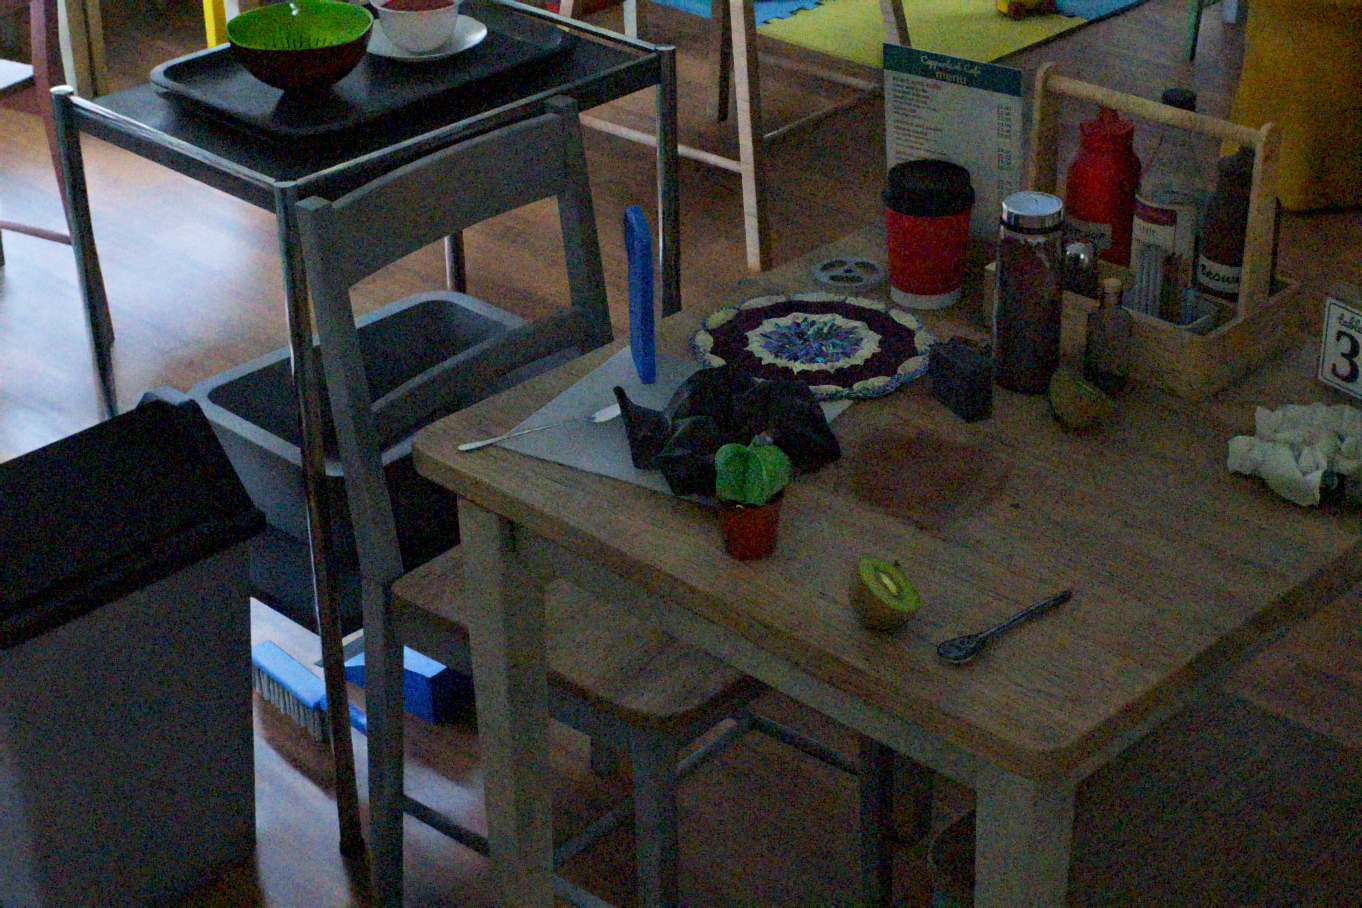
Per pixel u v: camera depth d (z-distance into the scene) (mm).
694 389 2175
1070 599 1944
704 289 4226
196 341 4087
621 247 4384
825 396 2230
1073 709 1814
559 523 2070
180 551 2627
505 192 2613
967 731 1809
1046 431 2184
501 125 2700
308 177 2529
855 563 1997
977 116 2398
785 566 1994
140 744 2693
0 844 2742
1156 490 2090
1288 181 4434
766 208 4267
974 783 1899
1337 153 4405
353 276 2468
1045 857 1878
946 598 1948
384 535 2540
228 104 2668
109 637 2603
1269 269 2239
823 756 2754
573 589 2535
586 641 2450
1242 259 2249
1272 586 1955
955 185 2349
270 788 3013
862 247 2532
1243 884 2105
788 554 2011
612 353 2332
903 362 2292
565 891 2553
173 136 2682
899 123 2455
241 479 2957
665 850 2424
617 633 2462
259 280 4291
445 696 3124
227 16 4554
